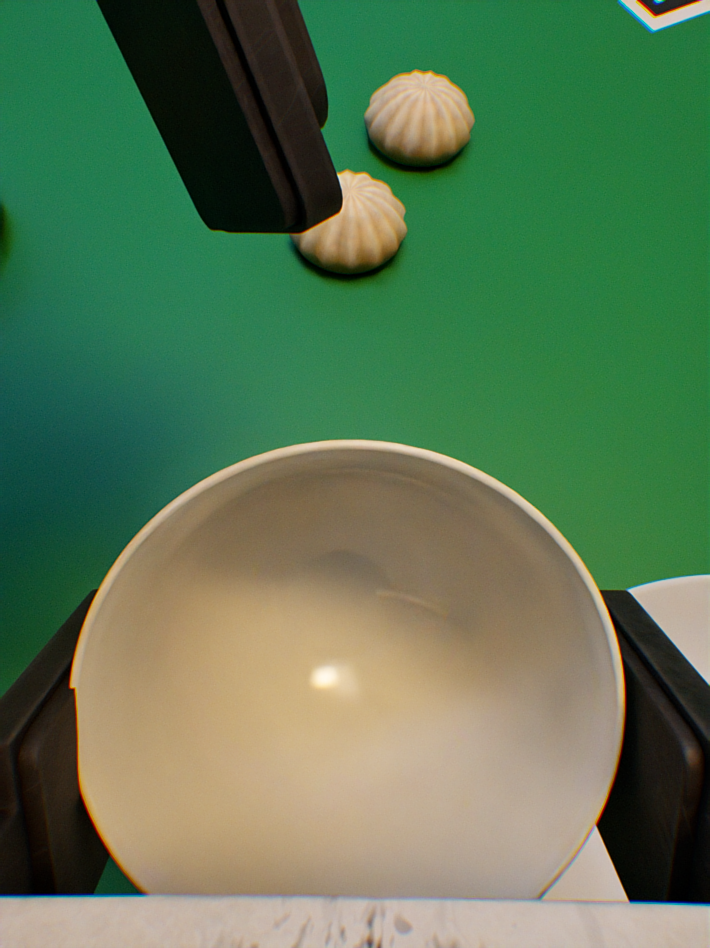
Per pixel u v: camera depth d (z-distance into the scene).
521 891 0.091
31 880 0.078
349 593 0.133
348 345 0.275
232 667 0.125
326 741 0.125
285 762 0.120
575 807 0.091
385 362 0.272
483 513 0.093
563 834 0.091
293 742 0.124
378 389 0.267
